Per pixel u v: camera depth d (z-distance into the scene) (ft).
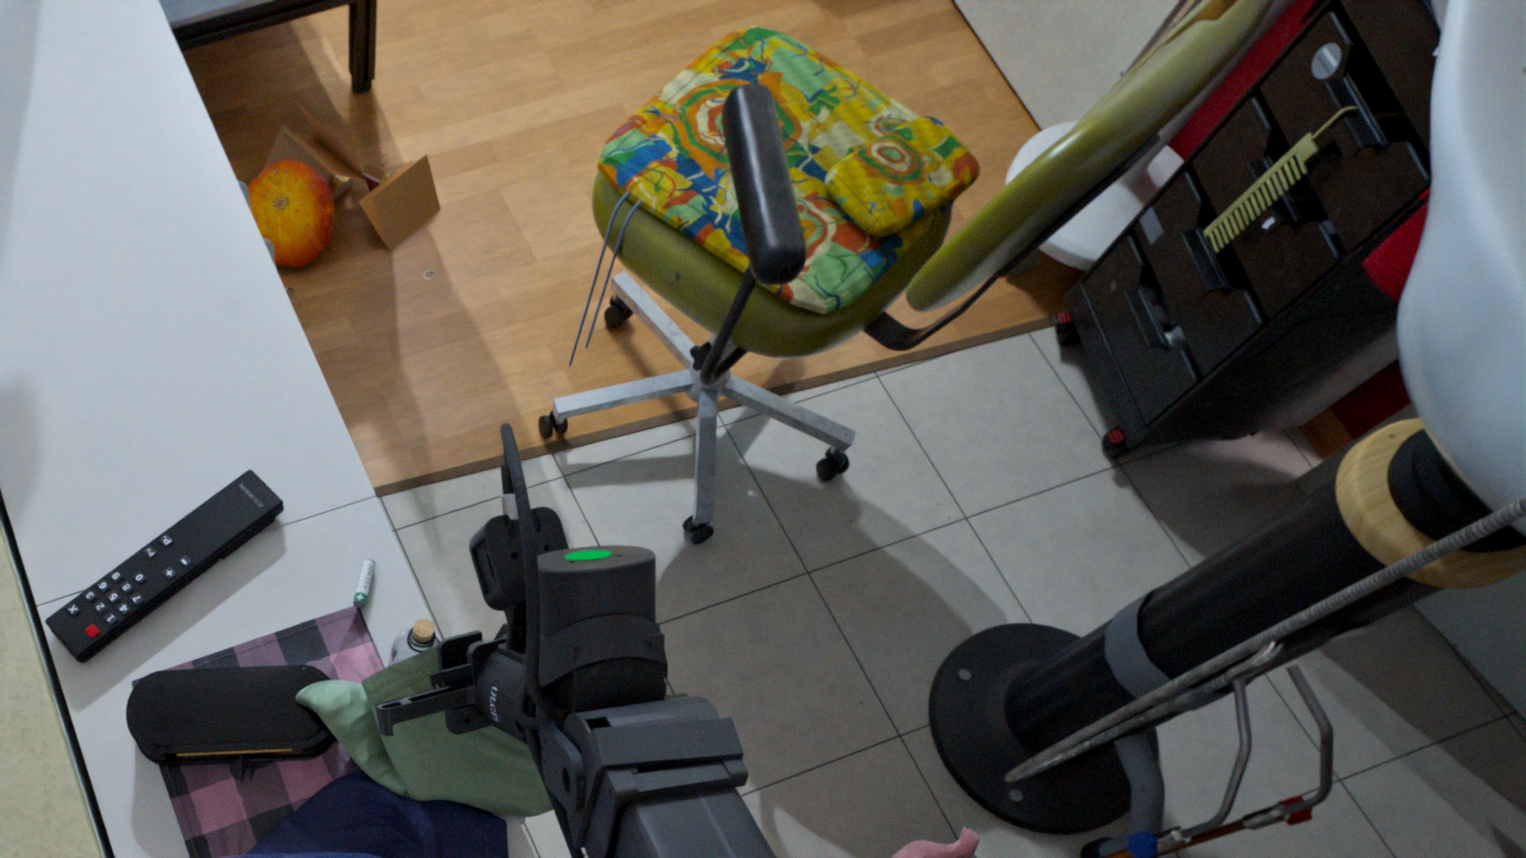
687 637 5.613
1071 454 6.016
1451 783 5.446
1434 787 5.438
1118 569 5.793
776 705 5.505
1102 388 5.902
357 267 6.321
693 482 5.906
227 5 5.906
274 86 6.755
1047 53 6.538
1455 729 5.538
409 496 5.841
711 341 5.429
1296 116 4.691
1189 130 6.170
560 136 6.671
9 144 3.186
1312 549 3.685
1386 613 3.726
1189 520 5.897
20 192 3.130
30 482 2.826
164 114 3.234
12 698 2.562
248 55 6.833
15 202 3.118
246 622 2.711
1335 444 5.961
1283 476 5.995
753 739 5.445
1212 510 5.919
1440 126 2.691
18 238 3.077
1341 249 4.812
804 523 5.841
